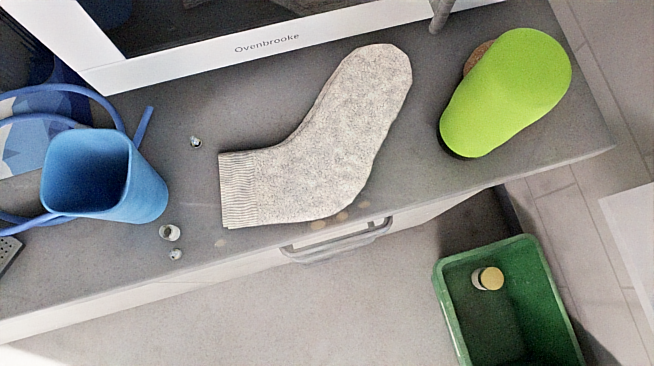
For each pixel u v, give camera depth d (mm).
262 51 393
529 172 408
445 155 402
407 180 394
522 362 1174
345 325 1216
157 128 398
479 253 1063
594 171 862
